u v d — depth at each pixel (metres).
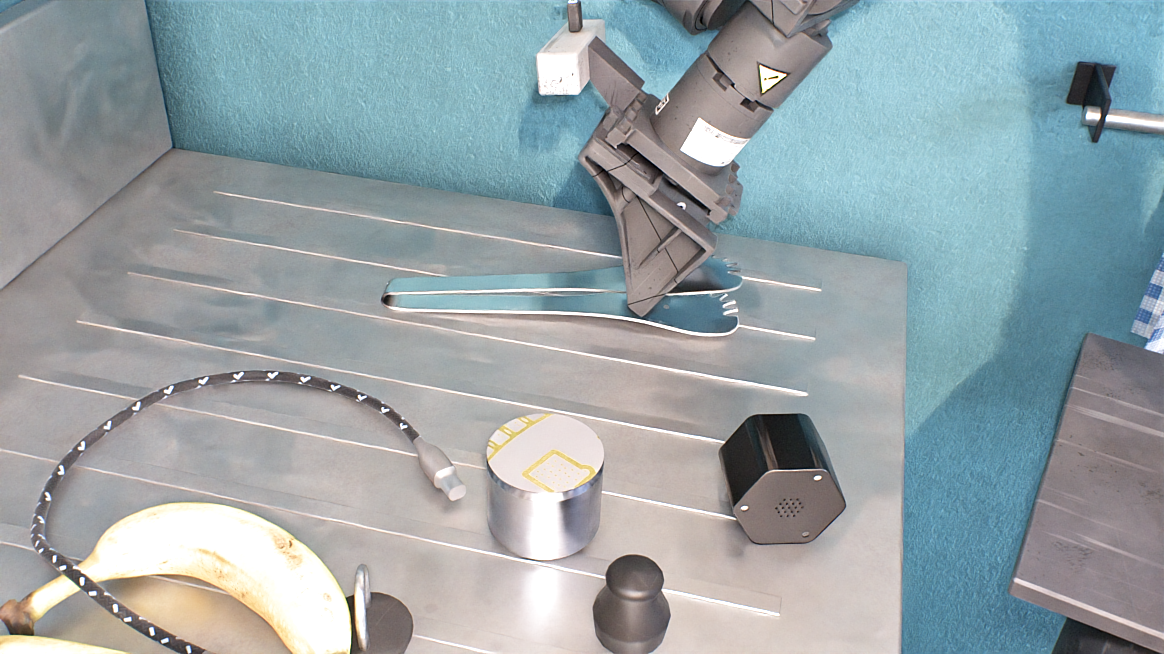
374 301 0.769
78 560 0.574
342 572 0.574
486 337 0.740
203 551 0.542
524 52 0.838
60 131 0.794
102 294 0.764
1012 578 0.545
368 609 0.538
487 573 0.577
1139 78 0.744
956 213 0.828
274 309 0.757
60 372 0.692
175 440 0.649
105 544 0.550
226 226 0.841
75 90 0.802
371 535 0.595
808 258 0.835
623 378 0.711
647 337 0.747
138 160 0.892
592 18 0.810
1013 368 0.891
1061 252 0.826
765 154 0.838
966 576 1.025
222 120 0.937
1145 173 0.778
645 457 0.652
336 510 0.607
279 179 0.901
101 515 0.599
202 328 0.737
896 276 0.820
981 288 0.858
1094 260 0.823
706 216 0.760
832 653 0.544
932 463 0.962
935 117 0.791
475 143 0.892
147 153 0.903
